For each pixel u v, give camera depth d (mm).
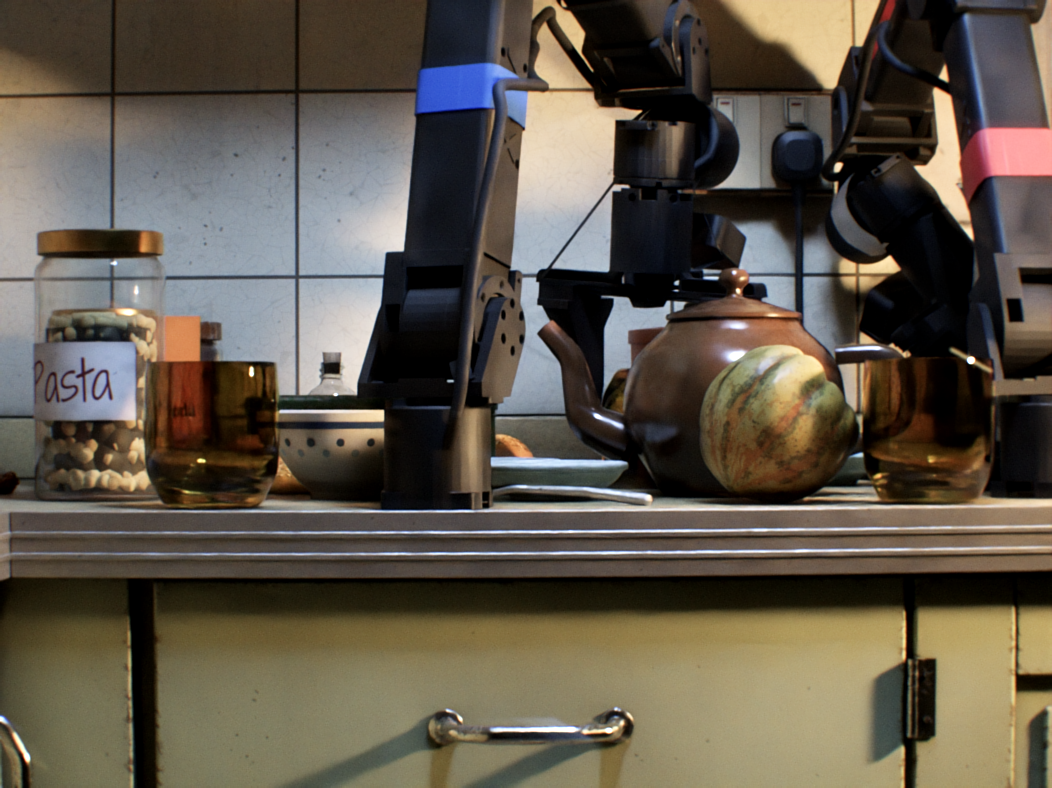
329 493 1504
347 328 1944
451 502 1341
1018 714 1352
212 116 1946
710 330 1503
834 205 1851
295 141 1946
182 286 1944
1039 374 1470
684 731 1345
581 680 1345
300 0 1947
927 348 1756
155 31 1946
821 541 1334
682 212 1646
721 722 1345
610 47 1620
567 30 1948
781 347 1407
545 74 1947
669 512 1334
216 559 1332
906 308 1859
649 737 1345
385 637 1345
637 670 1345
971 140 1521
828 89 1948
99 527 1332
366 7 1947
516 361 1377
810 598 1346
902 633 1347
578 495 1409
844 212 1828
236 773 1343
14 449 1927
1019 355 1455
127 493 1593
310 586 1345
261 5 1947
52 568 1332
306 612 1345
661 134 1634
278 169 1945
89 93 1945
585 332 1691
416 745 1344
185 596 1345
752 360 1402
